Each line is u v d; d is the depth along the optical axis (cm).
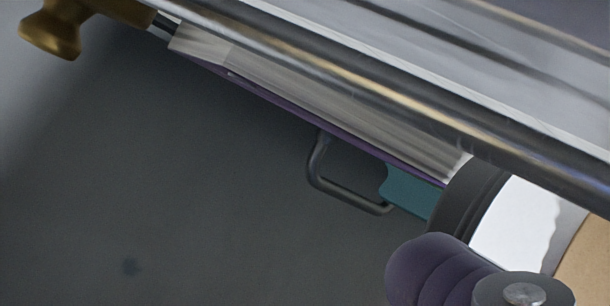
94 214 72.0
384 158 40.9
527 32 14.7
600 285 23.3
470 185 25.5
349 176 92.8
